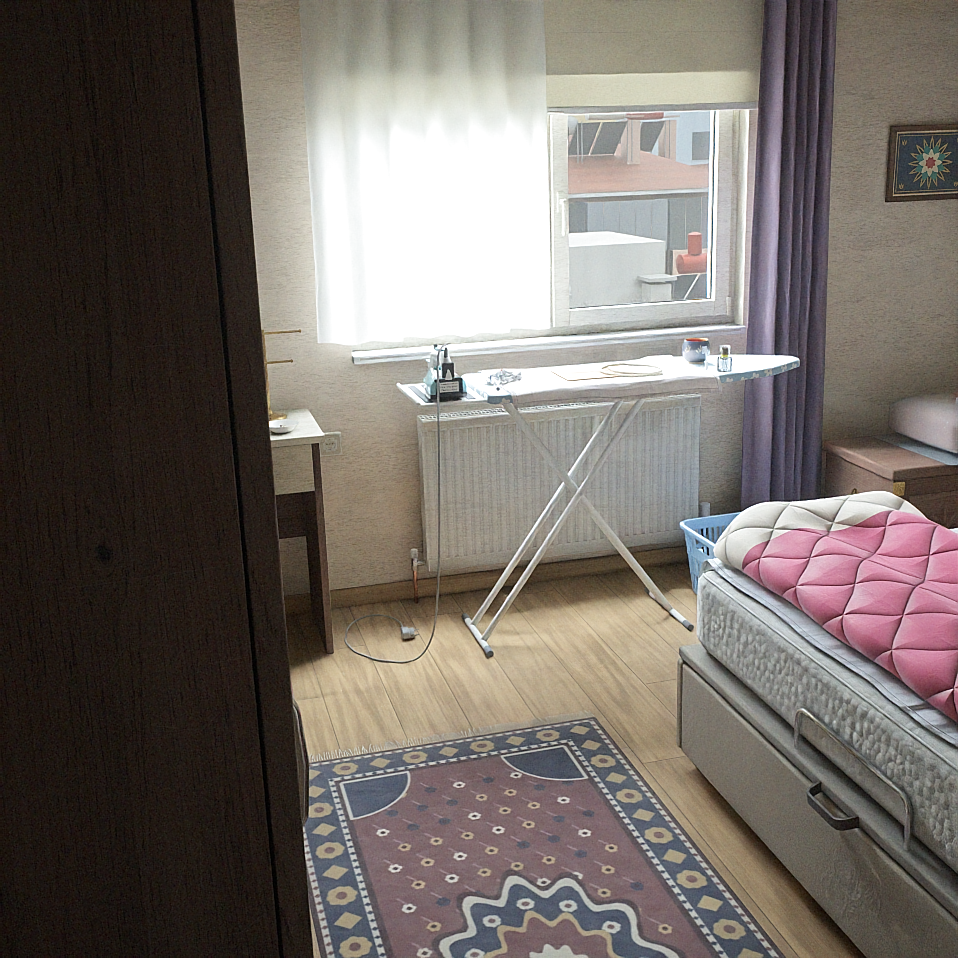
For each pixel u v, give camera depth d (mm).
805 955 2430
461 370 4237
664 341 4417
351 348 4111
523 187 4029
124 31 548
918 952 2155
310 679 3762
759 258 4302
